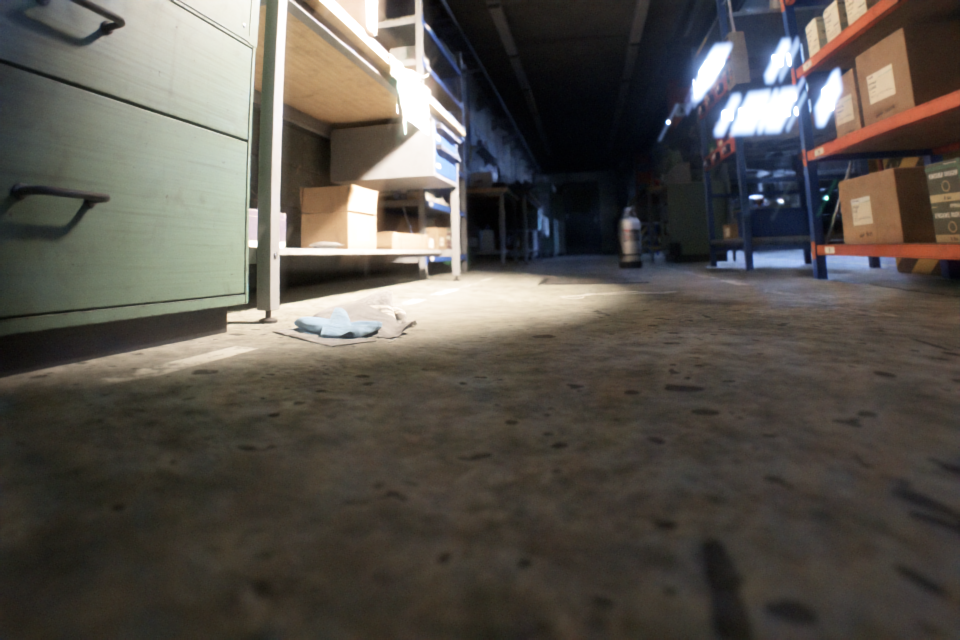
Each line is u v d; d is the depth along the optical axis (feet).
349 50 5.533
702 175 16.220
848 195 5.916
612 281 7.991
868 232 5.494
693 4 17.524
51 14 2.116
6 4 1.923
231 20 3.400
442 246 12.073
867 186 5.465
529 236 28.375
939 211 4.490
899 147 6.054
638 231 13.062
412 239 8.899
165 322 2.872
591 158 49.009
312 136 9.101
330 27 5.096
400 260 10.588
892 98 4.907
